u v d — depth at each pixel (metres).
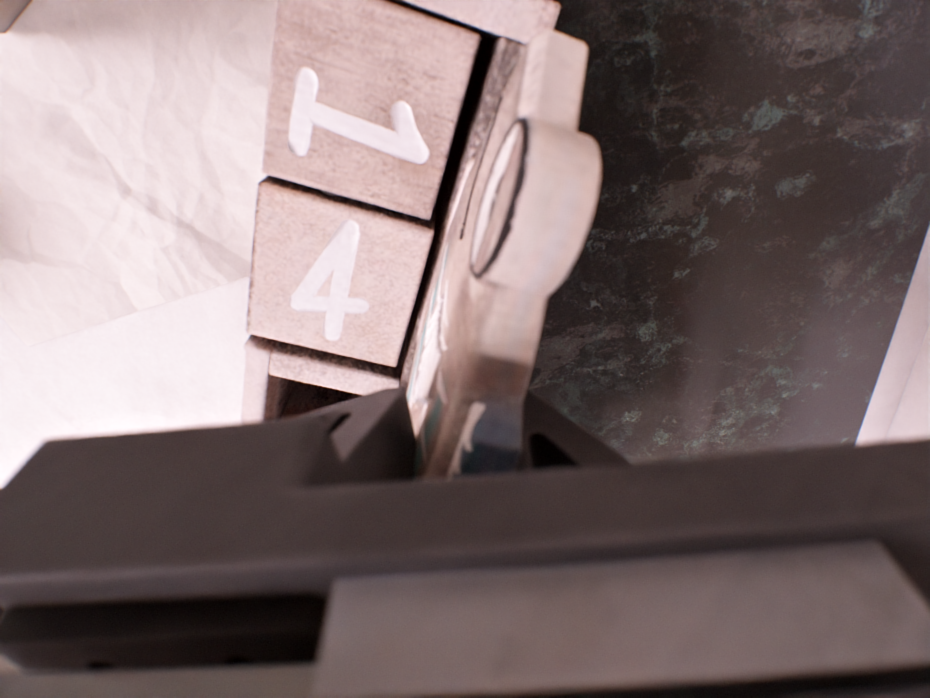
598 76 0.197
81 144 0.205
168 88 0.195
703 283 0.249
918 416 0.285
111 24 0.182
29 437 0.292
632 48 0.192
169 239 0.228
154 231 0.226
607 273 0.244
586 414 0.293
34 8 0.178
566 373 0.277
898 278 0.251
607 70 0.196
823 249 0.241
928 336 0.269
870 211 0.231
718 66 0.196
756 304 0.257
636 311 0.257
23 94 0.194
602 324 0.260
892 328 0.267
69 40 0.185
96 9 0.180
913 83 0.201
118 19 0.182
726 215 0.230
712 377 0.282
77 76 0.191
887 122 0.209
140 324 0.253
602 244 0.236
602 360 0.273
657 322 0.261
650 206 0.227
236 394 0.279
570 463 0.074
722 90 0.201
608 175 0.219
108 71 0.191
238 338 0.259
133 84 0.194
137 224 0.224
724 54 0.194
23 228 0.223
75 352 0.261
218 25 0.184
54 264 0.233
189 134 0.204
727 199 0.226
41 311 0.246
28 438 0.292
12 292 0.240
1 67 0.188
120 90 0.195
